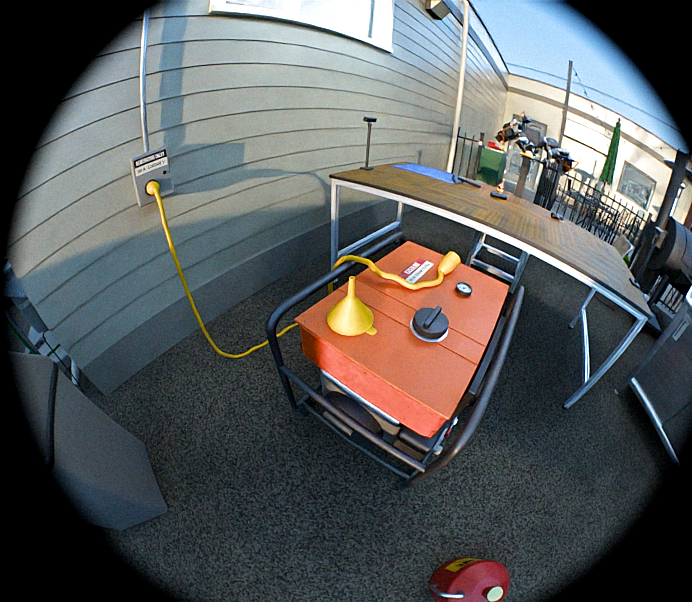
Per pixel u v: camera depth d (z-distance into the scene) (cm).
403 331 62.2
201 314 130.8
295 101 113.0
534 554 44.2
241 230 131.9
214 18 46.8
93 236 60.7
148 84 48.2
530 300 173.6
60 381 32.8
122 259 78.0
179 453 75.0
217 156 97.6
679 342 54.4
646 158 280.4
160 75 49.8
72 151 35.9
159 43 38.2
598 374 79.3
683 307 51.8
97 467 31.1
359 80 136.8
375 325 63.3
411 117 207.6
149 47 36.3
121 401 83.8
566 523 50.7
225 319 140.2
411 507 71.3
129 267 82.5
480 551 52.2
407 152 231.8
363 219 225.9
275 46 80.3
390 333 61.5
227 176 108.3
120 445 51.3
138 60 36.8
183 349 118.9
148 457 67.9
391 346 58.4
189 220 102.2
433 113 234.7
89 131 38.4
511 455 85.0
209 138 88.6
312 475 80.3
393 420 63.6
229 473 74.7
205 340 126.1
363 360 54.9
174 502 56.8
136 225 78.4
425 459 78.1
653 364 72.3
